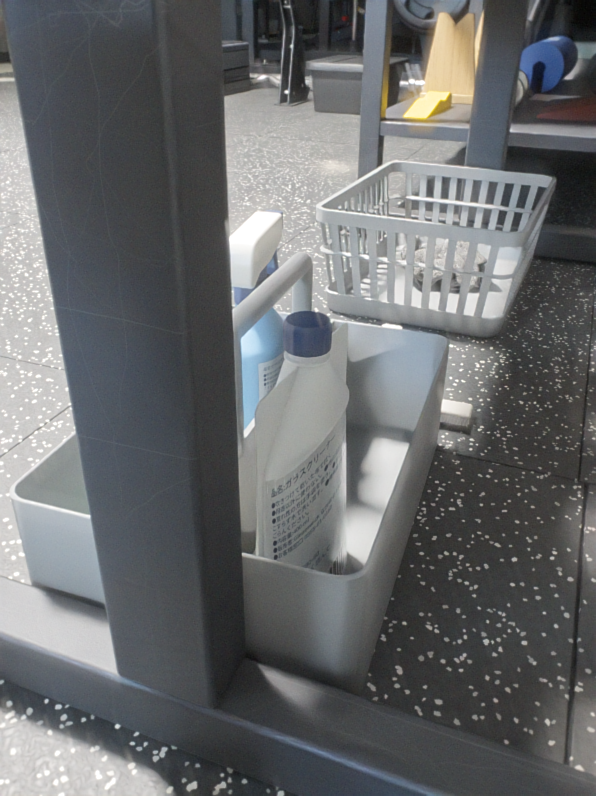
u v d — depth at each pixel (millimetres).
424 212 1151
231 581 342
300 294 537
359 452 648
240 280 535
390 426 678
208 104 236
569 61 1838
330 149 1976
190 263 245
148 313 254
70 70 221
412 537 551
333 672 391
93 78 220
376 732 349
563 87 1892
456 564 526
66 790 372
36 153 240
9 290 998
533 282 1059
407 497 484
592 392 762
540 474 628
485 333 870
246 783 377
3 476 613
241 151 1930
